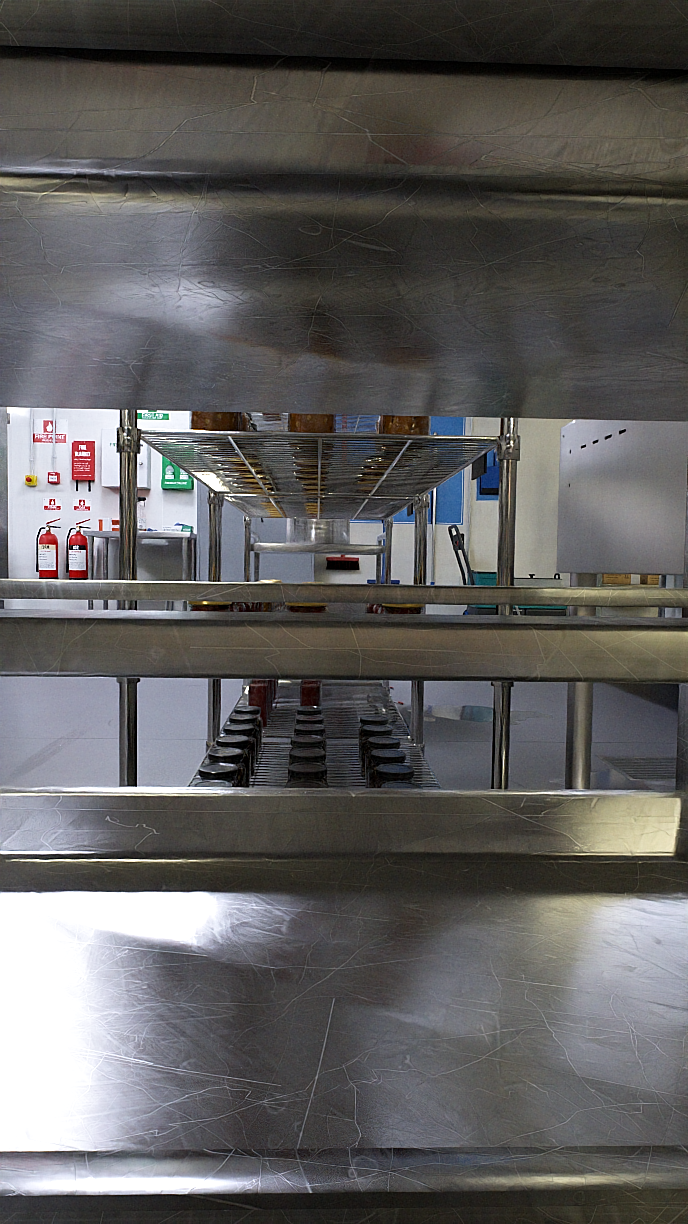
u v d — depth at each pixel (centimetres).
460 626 15.4
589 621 16.5
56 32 16.9
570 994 33.5
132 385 39.8
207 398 42.6
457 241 21.7
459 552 636.3
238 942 37.7
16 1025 30.7
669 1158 19.1
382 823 48.9
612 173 18.9
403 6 15.9
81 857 47.8
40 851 47.9
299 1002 32.6
